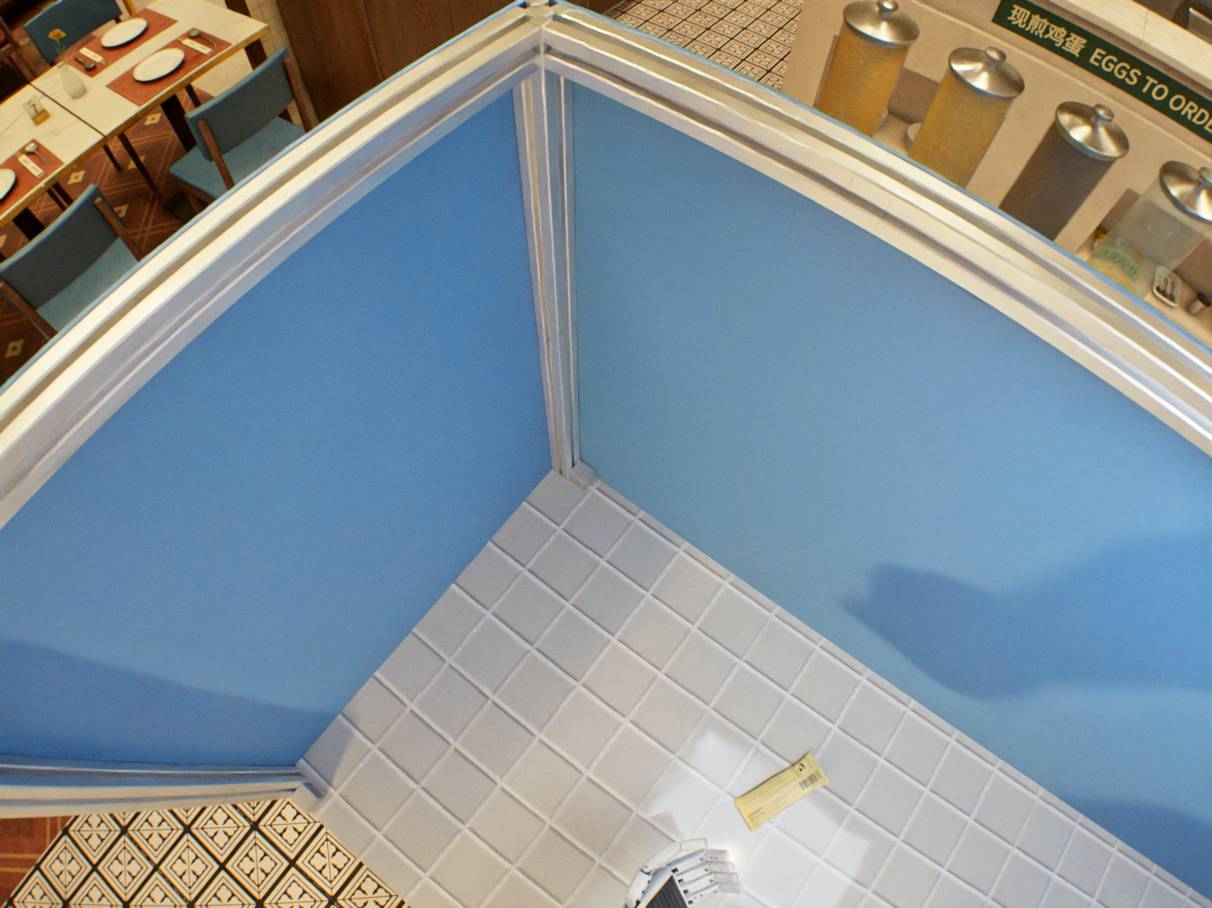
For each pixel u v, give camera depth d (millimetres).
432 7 2290
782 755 1076
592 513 1269
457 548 1117
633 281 737
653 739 1086
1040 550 613
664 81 450
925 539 737
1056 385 466
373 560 871
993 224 396
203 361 446
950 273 418
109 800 556
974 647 842
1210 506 433
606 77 485
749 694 1124
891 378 587
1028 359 468
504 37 469
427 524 956
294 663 835
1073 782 944
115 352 336
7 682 416
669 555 1236
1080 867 973
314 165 399
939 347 522
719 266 627
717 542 1155
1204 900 926
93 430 349
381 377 654
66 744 510
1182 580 503
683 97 451
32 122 1812
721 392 792
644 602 1194
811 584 1034
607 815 1027
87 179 2720
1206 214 788
